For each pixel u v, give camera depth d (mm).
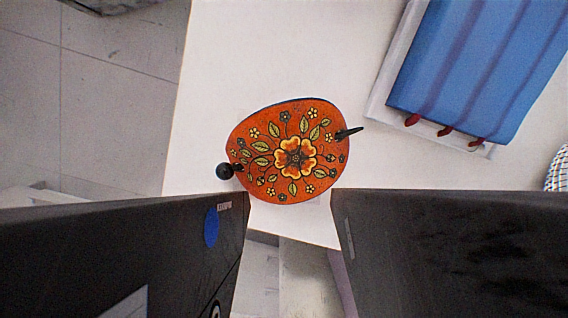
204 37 140
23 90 918
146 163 1038
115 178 1057
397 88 137
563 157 160
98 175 1049
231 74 148
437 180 178
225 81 149
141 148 1014
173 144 162
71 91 926
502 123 135
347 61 148
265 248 1071
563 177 153
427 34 122
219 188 174
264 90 152
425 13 130
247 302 769
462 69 125
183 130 159
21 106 938
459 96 130
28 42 862
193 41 141
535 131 167
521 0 114
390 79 143
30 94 924
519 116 135
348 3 137
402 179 177
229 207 67
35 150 1001
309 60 147
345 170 173
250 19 138
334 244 195
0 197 847
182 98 152
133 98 944
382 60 148
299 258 465
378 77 145
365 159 170
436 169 175
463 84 128
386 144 167
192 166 167
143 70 910
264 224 186
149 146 1013
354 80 152
